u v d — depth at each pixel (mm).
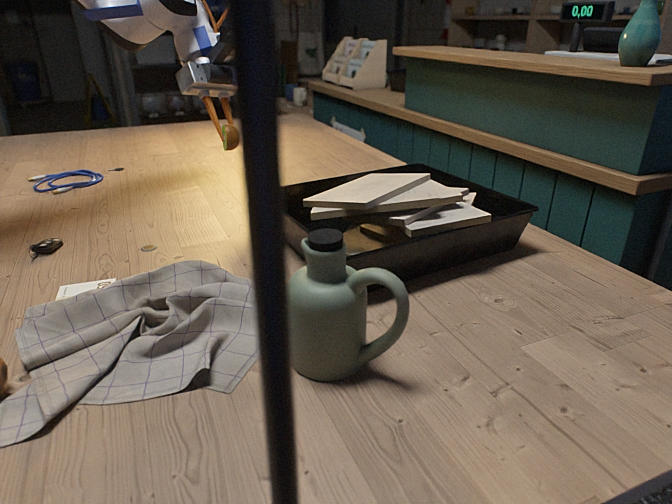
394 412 496
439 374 548
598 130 992
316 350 519
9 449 456
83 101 7678
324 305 496
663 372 551
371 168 1289
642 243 1035
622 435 469
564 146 1074
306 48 5025
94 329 593
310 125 1798
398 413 495
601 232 1027
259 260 223
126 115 4666
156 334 613
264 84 190
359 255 643
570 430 474
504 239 807
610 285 727
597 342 601
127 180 1201
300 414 494
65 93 7549
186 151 1457
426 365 562
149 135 1653
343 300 499
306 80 4936
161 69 4632
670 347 592
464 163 1394
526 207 818
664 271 1116
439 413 495
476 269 774
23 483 423
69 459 445
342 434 470
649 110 892
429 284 732
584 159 1034
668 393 520
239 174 1244
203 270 702
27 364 549
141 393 521
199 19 1010
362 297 517
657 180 935
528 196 1195
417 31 5370
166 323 600
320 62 5167
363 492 413
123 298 657
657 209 1008
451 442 461
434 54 1352
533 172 1166
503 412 496
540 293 707
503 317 651
